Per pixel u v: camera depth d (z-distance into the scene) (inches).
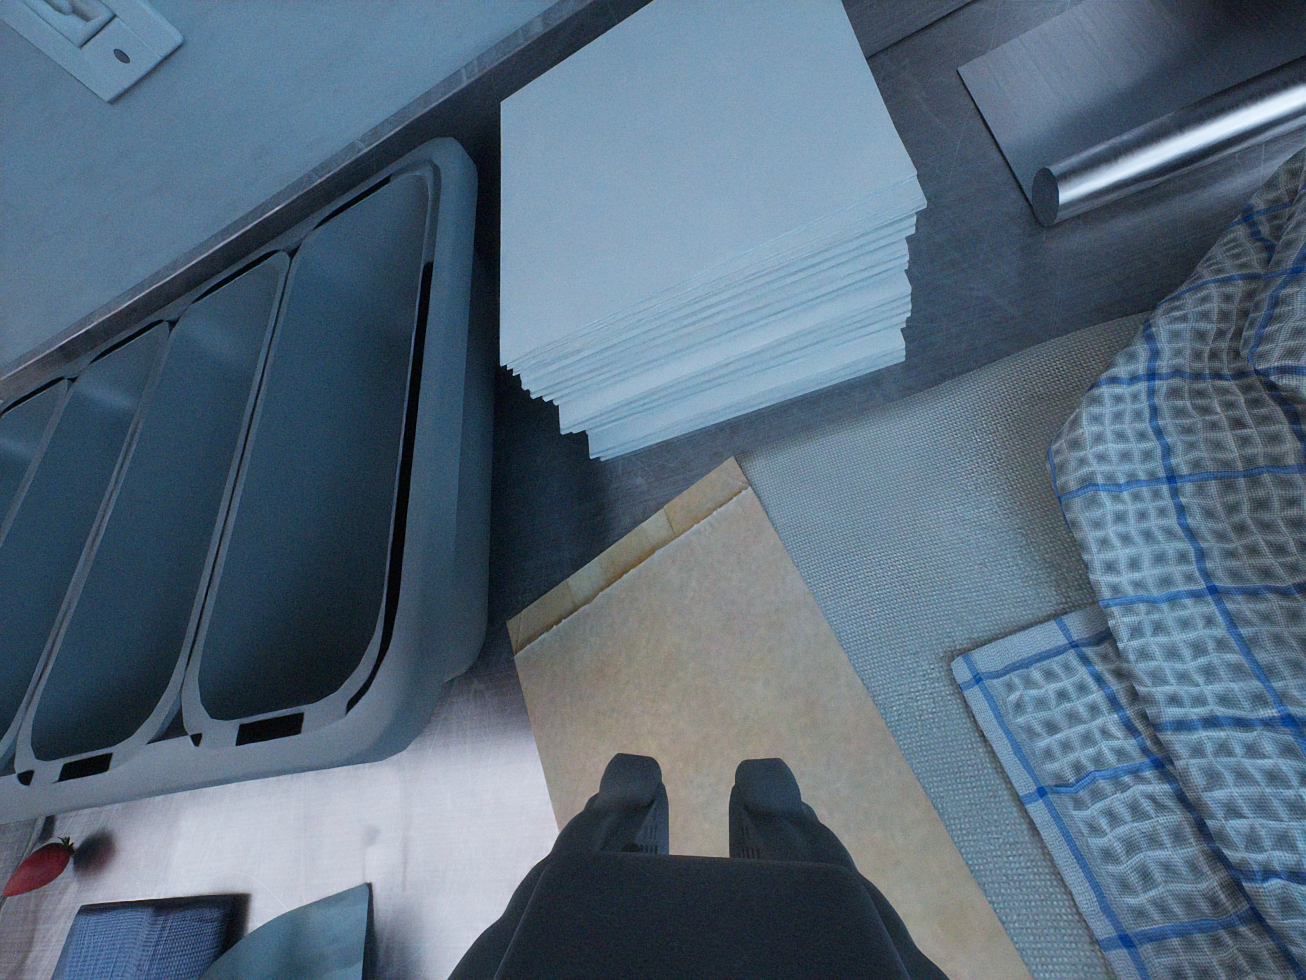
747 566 9.14
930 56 11.40
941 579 7.96
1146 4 9.71
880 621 8.11
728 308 7.83
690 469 10.44
